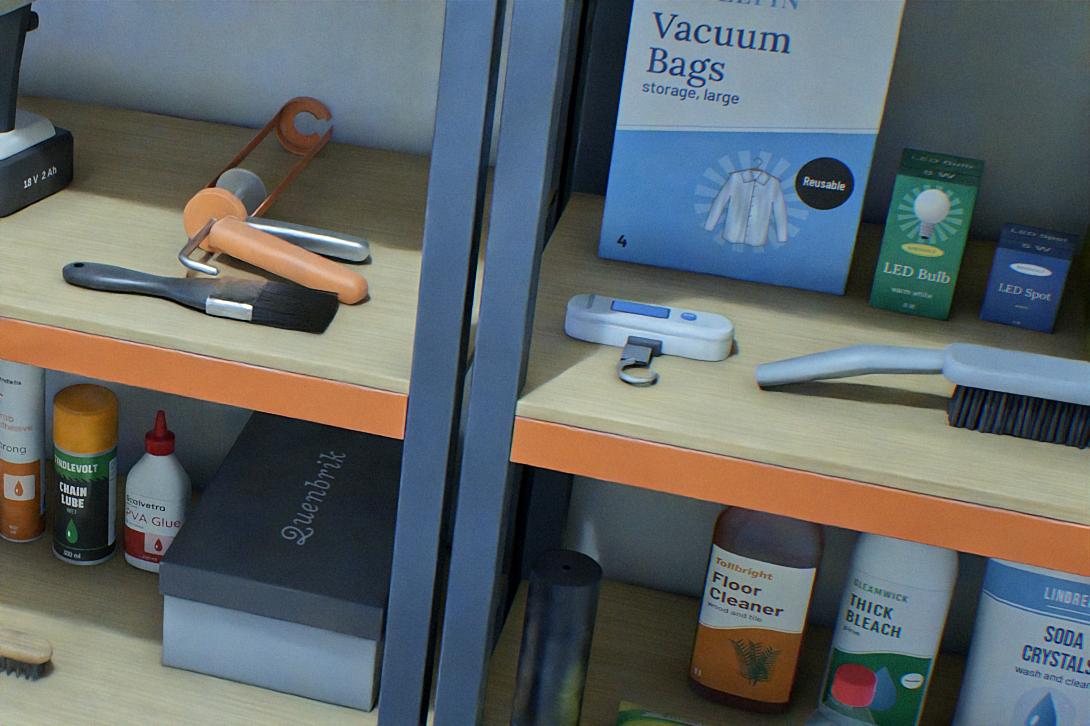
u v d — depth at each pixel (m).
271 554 1.816
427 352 1.457
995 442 1.405
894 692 1.753
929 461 1.380
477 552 1.516
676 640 1.908
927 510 1.367
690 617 1.942
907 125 1.718
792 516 1.406
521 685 1.681
